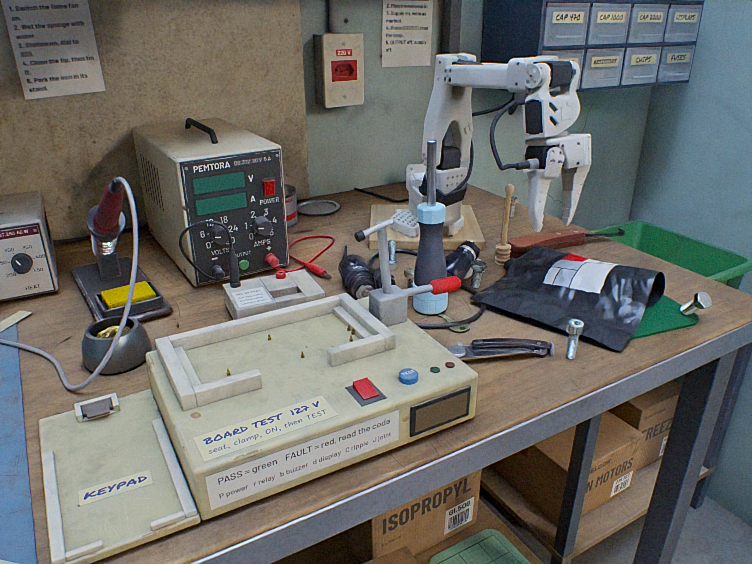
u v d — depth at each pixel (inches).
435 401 18.78
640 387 23.62
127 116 34.64
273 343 21.13
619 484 54.27
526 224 37.93
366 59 41.42
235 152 27.93
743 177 51.77
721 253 50.95
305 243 35.02
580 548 49.80
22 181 33.10
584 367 23.27
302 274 28.27
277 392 18.50
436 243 25.88
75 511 16.05
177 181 27.26
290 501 17.08
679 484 33.02
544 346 23.66
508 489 55.94
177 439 16.88
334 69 38.77
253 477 16.40
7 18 29.90
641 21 44.59
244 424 17.09
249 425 17.05
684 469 32.51
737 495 58.94
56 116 32.77
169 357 19.27
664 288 27.59
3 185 32.69
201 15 34.61
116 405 19.89
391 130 44.57
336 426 17.22
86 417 19.62
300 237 35.89
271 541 16.40
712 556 55.17
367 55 41.34
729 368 30.25
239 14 35.65
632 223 57.08
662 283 27.52
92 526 15.59
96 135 34.17
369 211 40.22
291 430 16.86
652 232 56.33
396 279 30.55
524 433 20.65
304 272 28.47
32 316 27.01
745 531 57.74
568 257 30.21
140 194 36.68
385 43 41.61
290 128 40.02
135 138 33.30
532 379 22.55
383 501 18.18
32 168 33.12
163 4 33.38
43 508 16.74
